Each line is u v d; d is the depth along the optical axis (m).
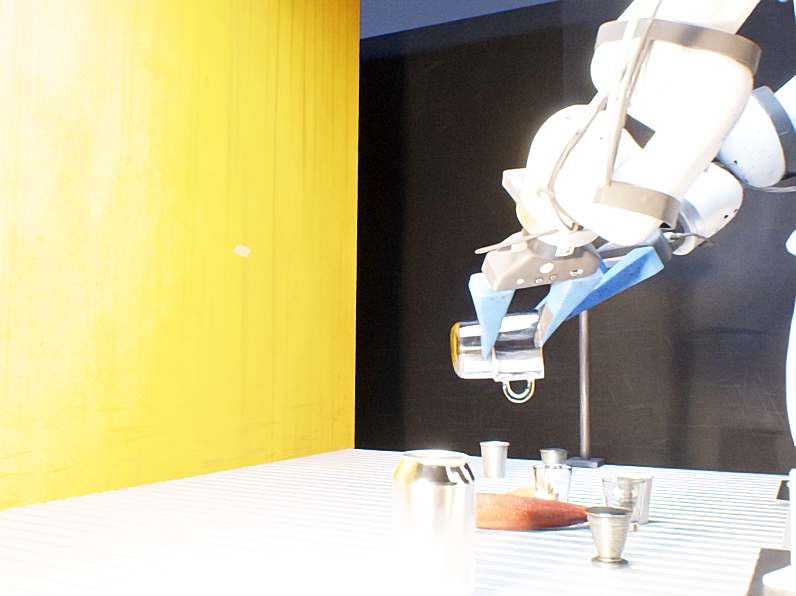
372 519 0.993
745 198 3.176
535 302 3.537
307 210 1.745
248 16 1.582
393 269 3.866
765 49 3.178
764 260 3.130
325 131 1.815
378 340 3.876
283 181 1.670
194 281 1.429
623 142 0.657
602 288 0.905
